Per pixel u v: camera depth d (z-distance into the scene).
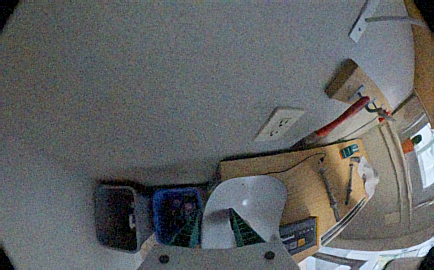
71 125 0.125
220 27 0.074
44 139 0.121
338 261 0.266
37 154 0.151
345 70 0.098
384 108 0.168
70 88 0.076
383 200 0.258
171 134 0.208
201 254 0.053
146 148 0.243
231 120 0.196
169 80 0.114
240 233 0.097
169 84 0.118
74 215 0.280
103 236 0.386
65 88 0.072
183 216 0.963
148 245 0.776
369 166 0.345
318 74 0.117
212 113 0.174
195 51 0.091
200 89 0.132
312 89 0.143
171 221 0.883
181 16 0.062
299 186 0.307
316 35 0.072
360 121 0.277
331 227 0.242
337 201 0.288
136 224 0.441
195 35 0.078
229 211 0.158
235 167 0.316
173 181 0.646
